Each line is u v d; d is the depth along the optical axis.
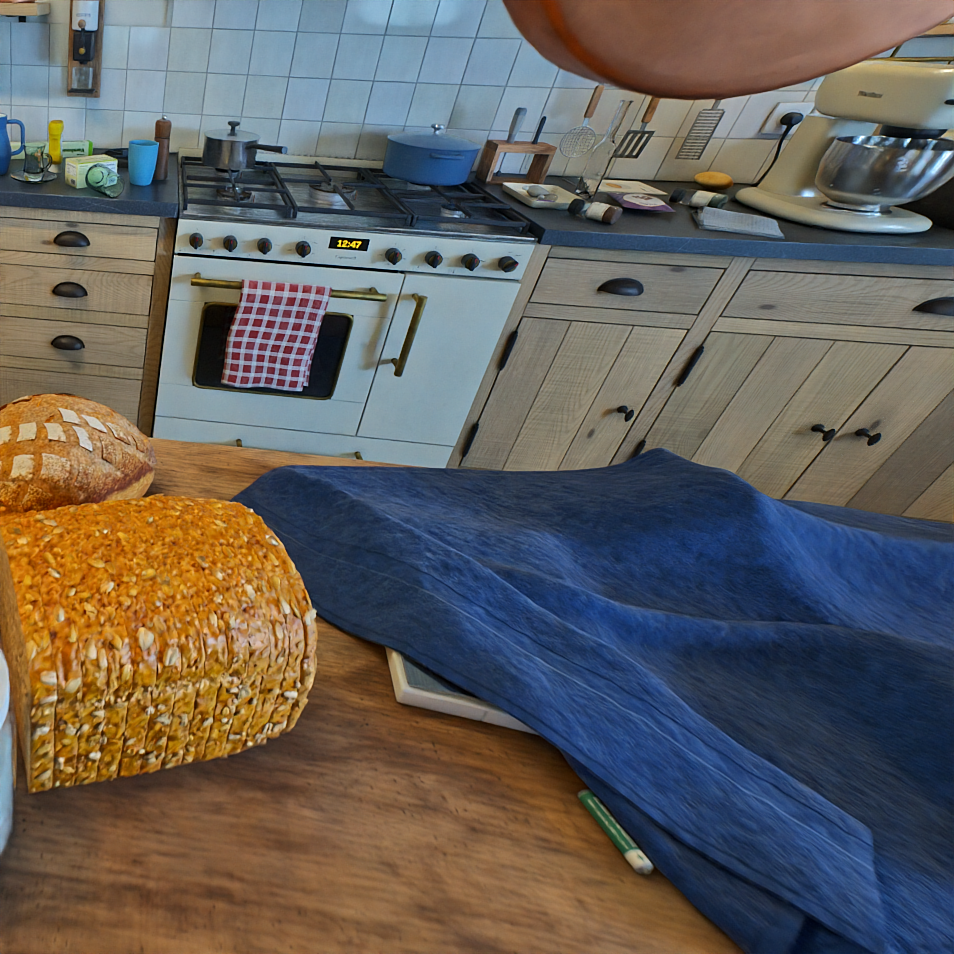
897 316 1.654
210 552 0.464
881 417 1.780
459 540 0.650
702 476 0.665
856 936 0.394
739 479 0.646
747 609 0.609
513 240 1.674
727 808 0.448
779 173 1.823
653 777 0.461
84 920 0.402
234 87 2.145
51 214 1.854
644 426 1.890
